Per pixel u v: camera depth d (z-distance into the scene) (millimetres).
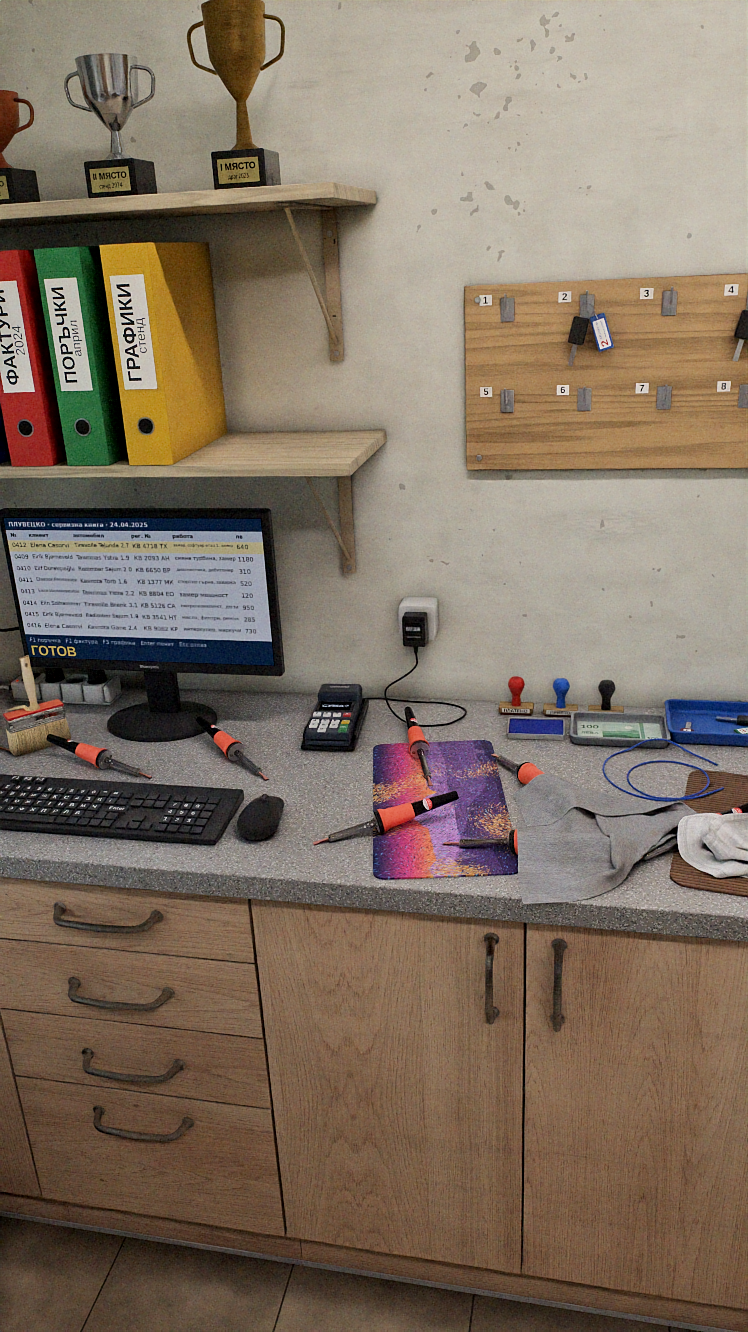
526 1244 1629
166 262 1525
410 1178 1628
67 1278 1853
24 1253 1905
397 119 1588
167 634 1807
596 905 1320
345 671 1966
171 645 1814
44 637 1864
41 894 1566
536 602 1834
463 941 1434
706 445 1660
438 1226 1655
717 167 1522
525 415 1702
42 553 1799
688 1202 1526
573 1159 1542
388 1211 1666
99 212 1448
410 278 1672
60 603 1830
